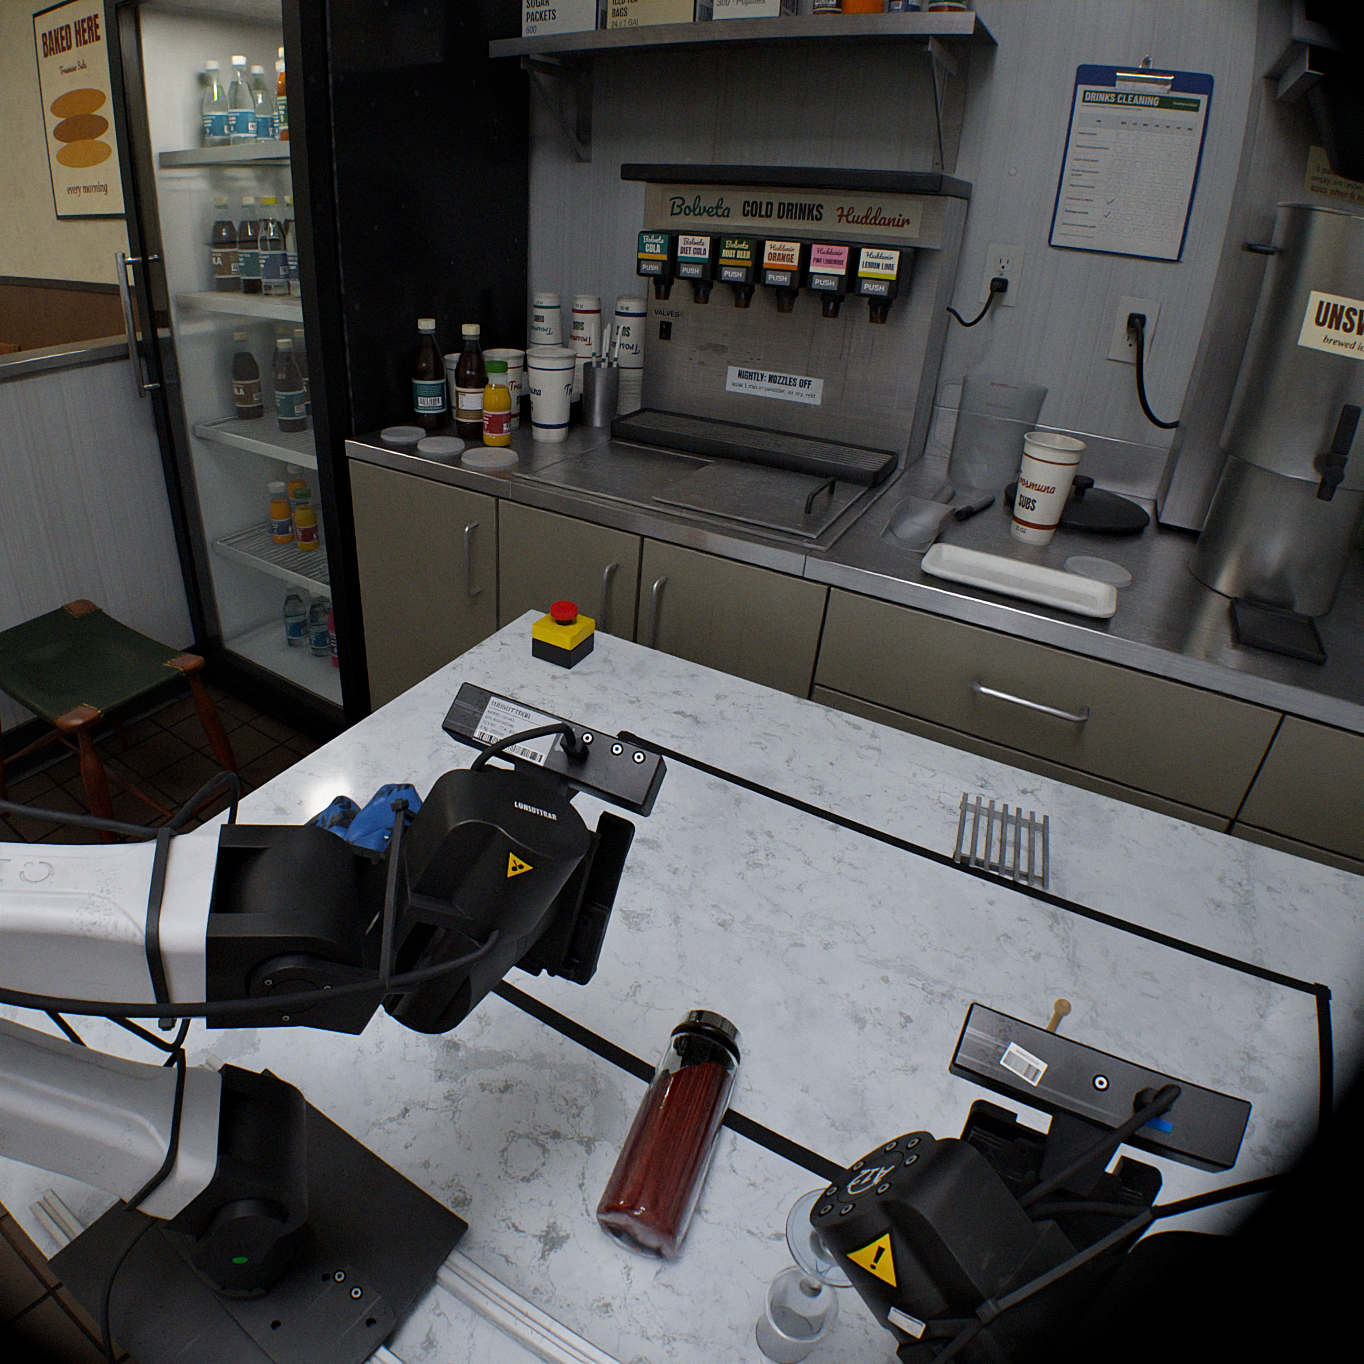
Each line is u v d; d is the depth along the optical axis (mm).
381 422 1768
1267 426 983
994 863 820
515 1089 608
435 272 1785
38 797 1945
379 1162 527
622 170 1513
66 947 302
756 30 1343
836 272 1360
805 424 1614
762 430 1662
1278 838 917
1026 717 1065
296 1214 401
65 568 1995
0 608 1878
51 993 311
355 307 1626
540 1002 681
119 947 305
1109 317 1411
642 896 792
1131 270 1365
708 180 1429
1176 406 1395
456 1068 623
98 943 304
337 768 957
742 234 1522
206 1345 409
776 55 1579
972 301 1539
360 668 1916
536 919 359
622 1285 480
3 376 1734
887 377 1494
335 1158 528
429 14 1566
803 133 1606
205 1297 436
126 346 1961
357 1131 571
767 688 1137
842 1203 278
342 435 1687
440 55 1622
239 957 314
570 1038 650
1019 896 790
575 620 1192
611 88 1798
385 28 1491
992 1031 335
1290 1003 645
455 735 459
